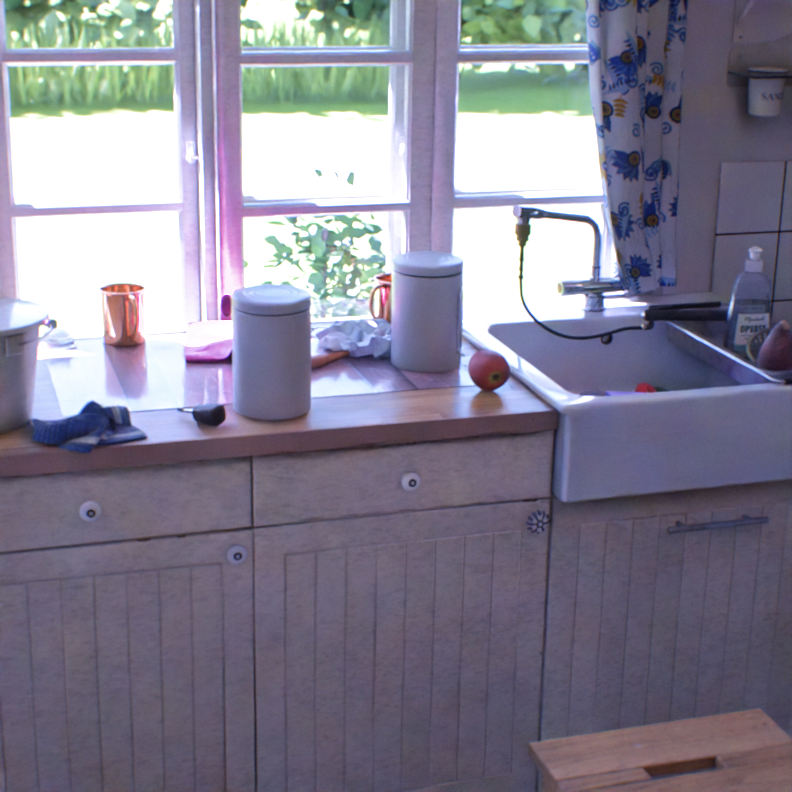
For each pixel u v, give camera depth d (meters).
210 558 2.348
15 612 2.279
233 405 2.406
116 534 2.290
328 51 2.791
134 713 2.390
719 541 2.623
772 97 3.022
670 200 3.021
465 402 2.465
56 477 2.235
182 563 2.337
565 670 2.608
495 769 2.629
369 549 2.426
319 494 2.371
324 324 2.914
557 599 2.559
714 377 3.045
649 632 2.637
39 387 2.500
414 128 2.873
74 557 2.281
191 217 2.882
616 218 2.951
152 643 2.362
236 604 2.385
